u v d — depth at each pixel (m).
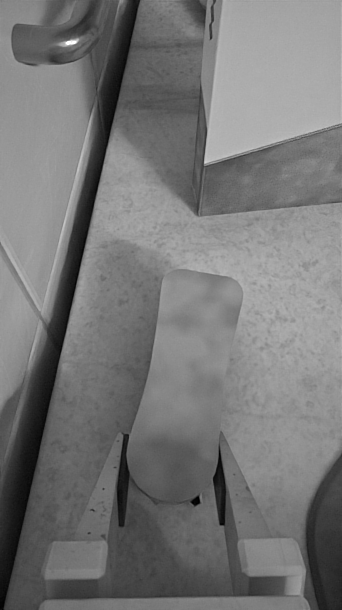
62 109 0.231
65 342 0.231
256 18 0.162
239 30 0.165
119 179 0.271
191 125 0.288
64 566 0.125
